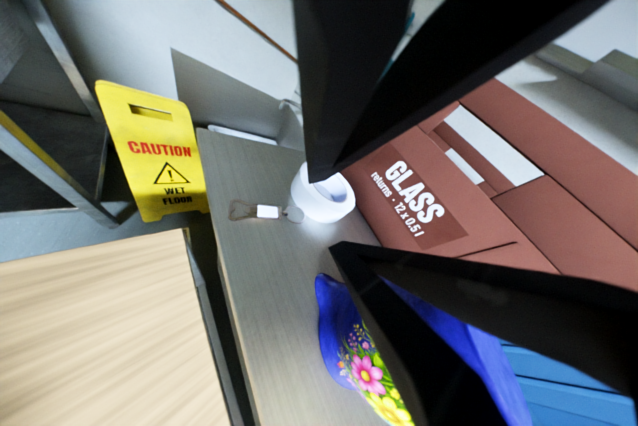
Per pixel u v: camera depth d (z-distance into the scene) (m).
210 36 0.599
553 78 0.285
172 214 0.746
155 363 0.155
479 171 0.349
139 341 0.157
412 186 0.223
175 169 0.605
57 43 0.425
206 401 0.161
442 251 0.206
